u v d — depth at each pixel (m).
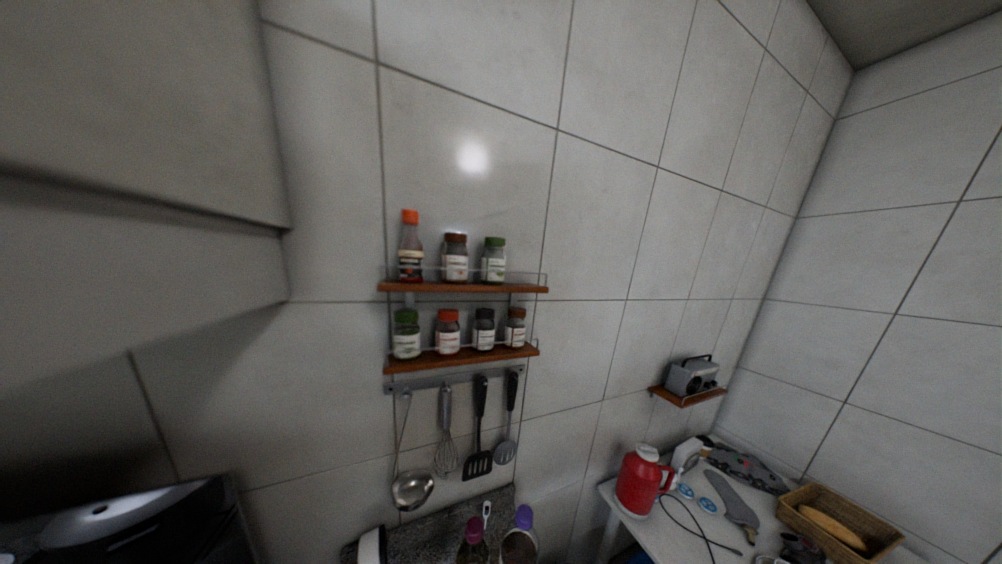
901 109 0.691
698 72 0.506
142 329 0.149
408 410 0.413
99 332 0.129
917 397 0.676
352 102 0.298
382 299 0.378
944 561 0.646
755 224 0.778
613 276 0.576
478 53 0.337
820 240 0.833
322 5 0.265
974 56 0.600
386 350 0.404
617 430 0.792
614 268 0.570
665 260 0.640
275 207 0.270
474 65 0.339
